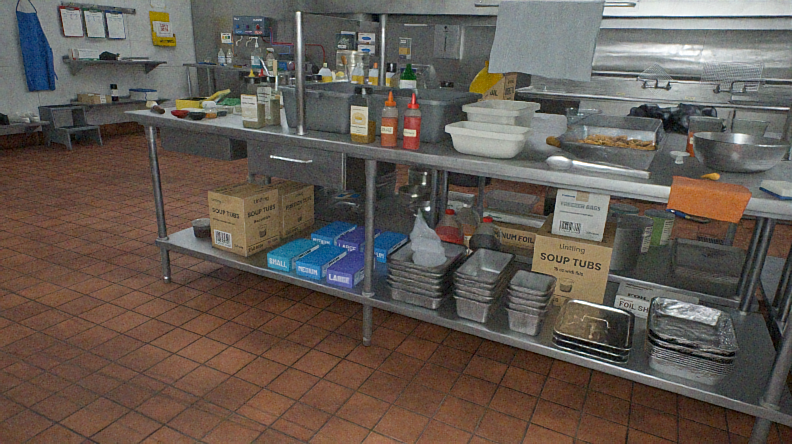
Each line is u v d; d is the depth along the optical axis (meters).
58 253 3.150
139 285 2.792
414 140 1.918
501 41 1.638
